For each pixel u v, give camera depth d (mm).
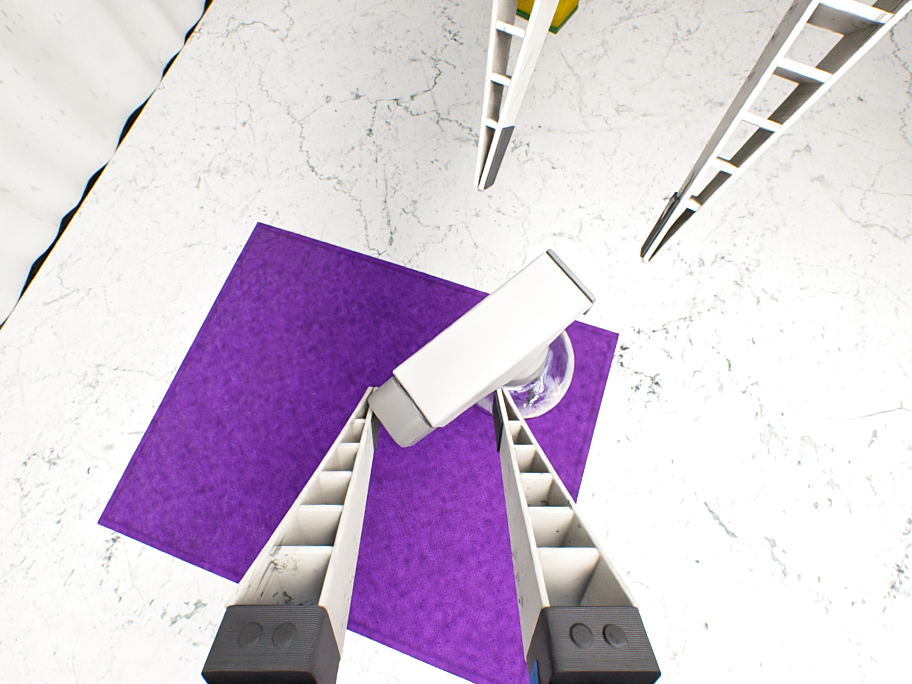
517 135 612
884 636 431
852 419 488
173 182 618
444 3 686
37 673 457
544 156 601
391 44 668
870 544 454
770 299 530
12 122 519
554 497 127
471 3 683
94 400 535
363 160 613
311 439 506
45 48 527
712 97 614
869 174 570
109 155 630
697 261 548
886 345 509
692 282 541
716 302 532
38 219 576
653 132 603
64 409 534
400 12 685
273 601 109
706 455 485
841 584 445
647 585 453
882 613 436
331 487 128
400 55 661
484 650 440
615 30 655
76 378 544
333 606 98
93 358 550
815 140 588
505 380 165
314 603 117
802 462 478
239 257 575
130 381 540
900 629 432
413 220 583
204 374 534
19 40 499
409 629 449
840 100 603
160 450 511
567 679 85
